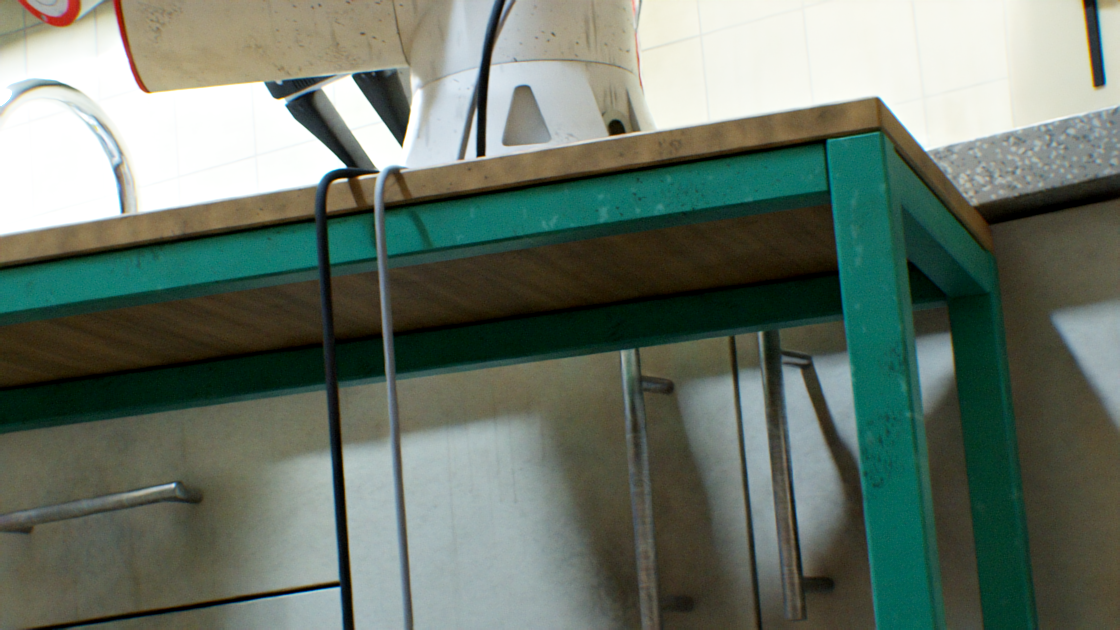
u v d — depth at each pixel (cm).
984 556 140.6
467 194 121.4
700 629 155.5
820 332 153.0
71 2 178.3
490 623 164.2
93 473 185.0
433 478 167.9
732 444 155.6
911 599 112.1
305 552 173.3
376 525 170.1
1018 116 169.5
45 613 186.2
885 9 218.4
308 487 173.7
